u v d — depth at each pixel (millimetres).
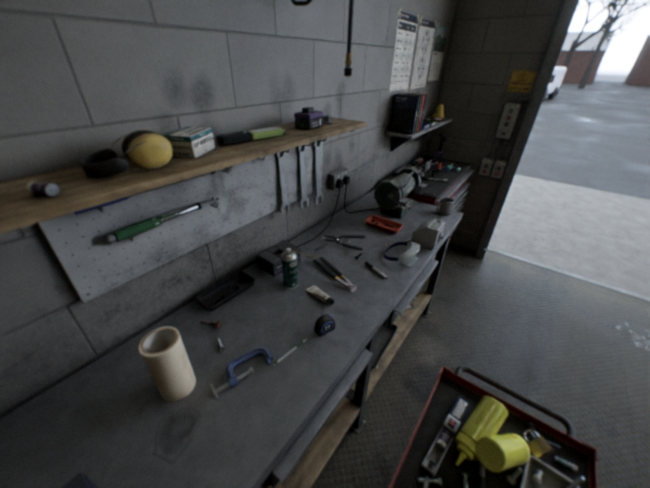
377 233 1642
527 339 2146
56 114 679
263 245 1414
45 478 669
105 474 677
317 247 1509
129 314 982
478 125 2597
